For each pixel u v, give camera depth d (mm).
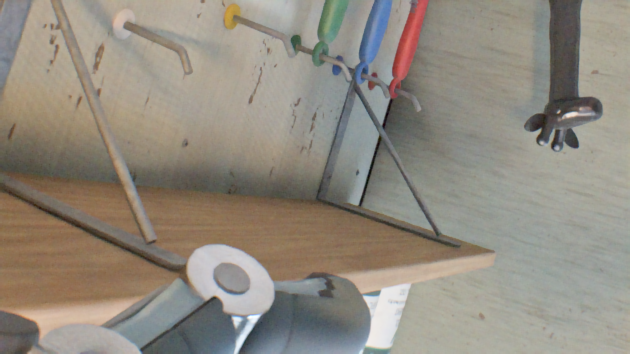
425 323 1094
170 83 681
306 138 935
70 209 459
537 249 1071
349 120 1034
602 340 1015
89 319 317
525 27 1148
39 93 544
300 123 914
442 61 1176
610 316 1020
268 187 876
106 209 516
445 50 1178
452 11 1189
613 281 1029
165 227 523
